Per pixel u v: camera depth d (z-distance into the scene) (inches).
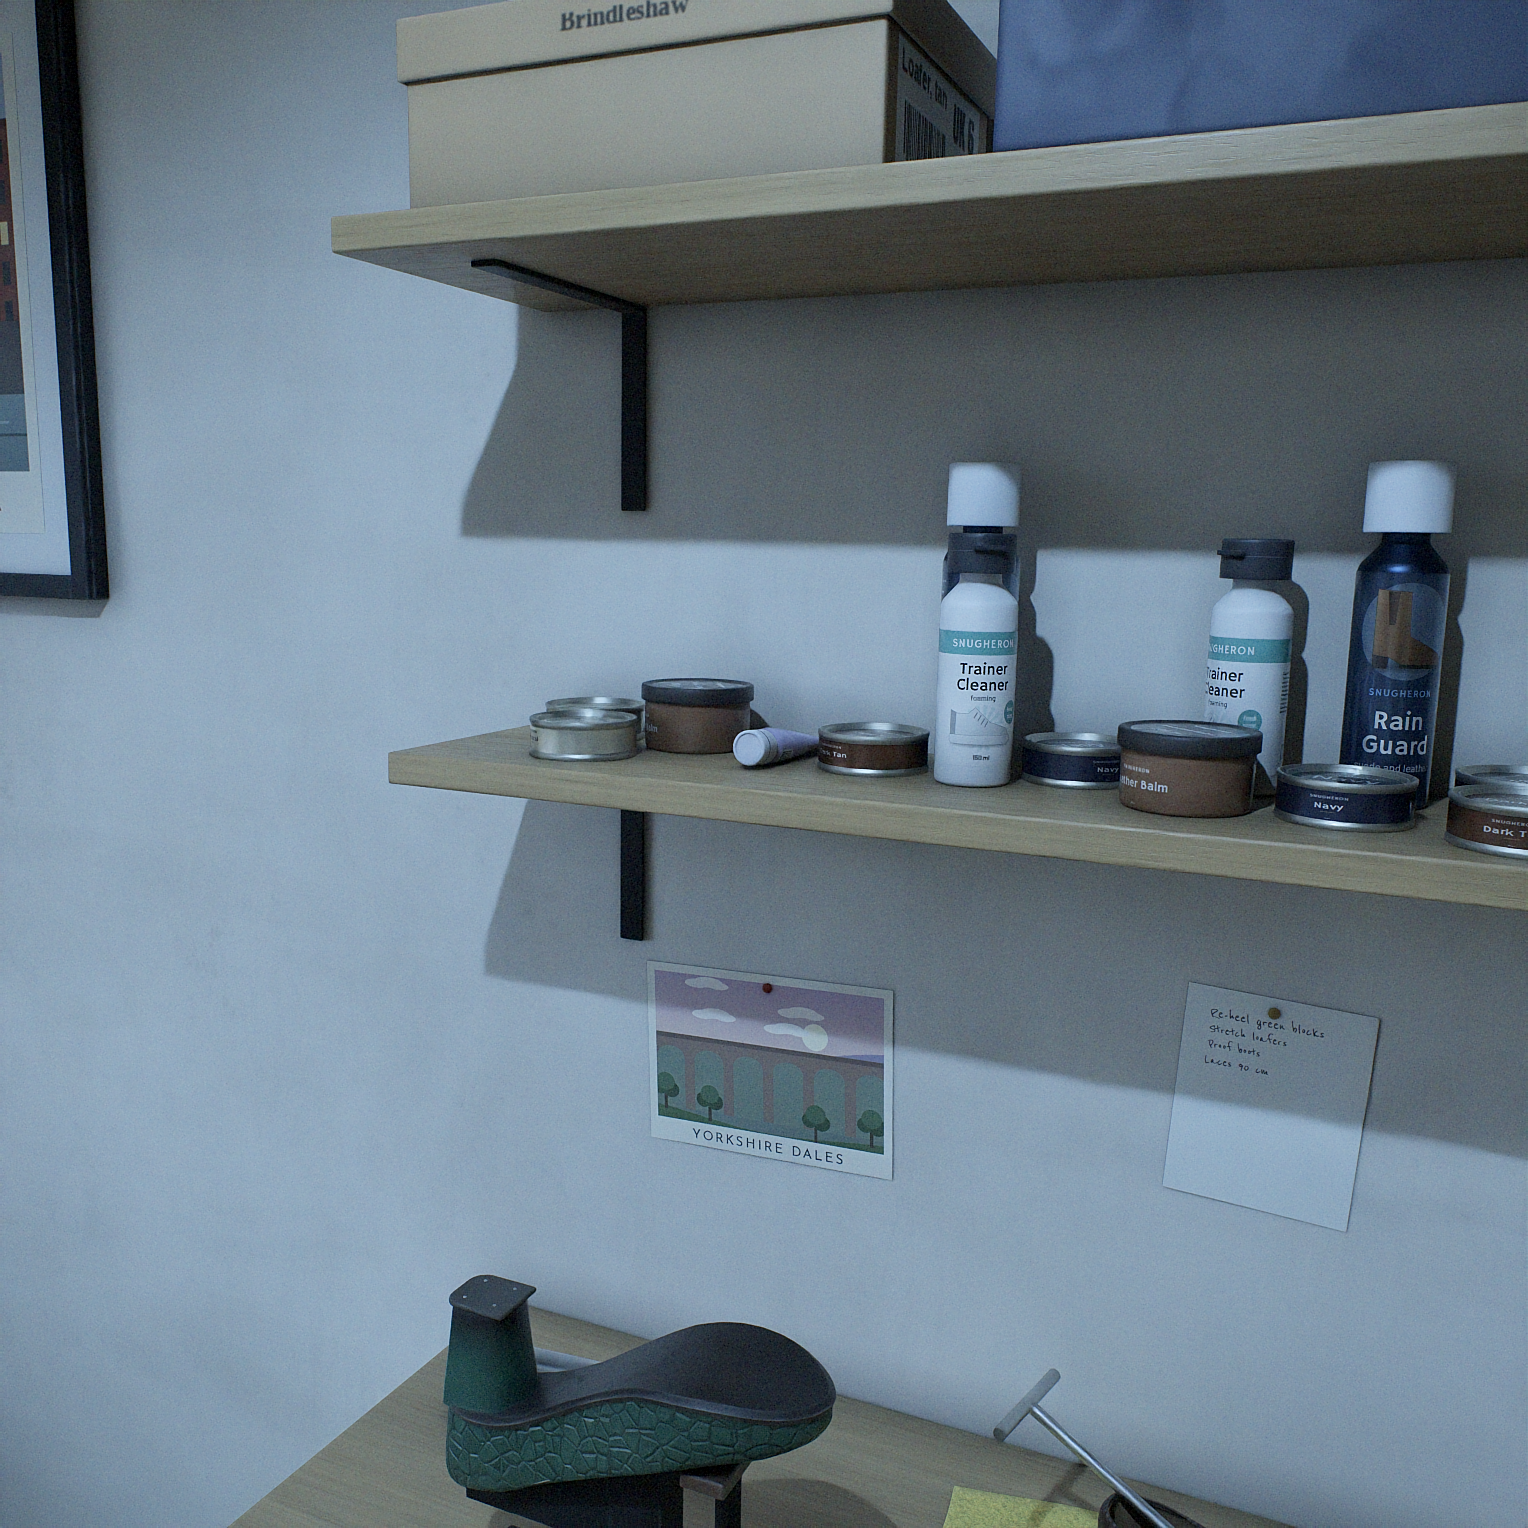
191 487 49.35
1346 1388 37.06
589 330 41.88
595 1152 46.20
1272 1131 36.85
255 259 46.71
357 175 44.53
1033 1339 40.62
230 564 49.11
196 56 46.51
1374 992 35.33
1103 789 33.86
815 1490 39.07
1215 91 25.57
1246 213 27.98
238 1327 54.62
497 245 32.60
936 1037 40.51
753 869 42.21
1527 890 26.47
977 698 33.38
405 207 43.96
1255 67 25.27
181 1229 55.17
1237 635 32.75
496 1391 32.67
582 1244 46.98
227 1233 54.11
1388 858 27.40
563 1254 47.38
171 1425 57.14
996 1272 40.80
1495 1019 34.25
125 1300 57.20
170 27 46.78
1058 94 26.62
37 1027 57.02
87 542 50.63
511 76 32.05
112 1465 59.10
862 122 28.83
